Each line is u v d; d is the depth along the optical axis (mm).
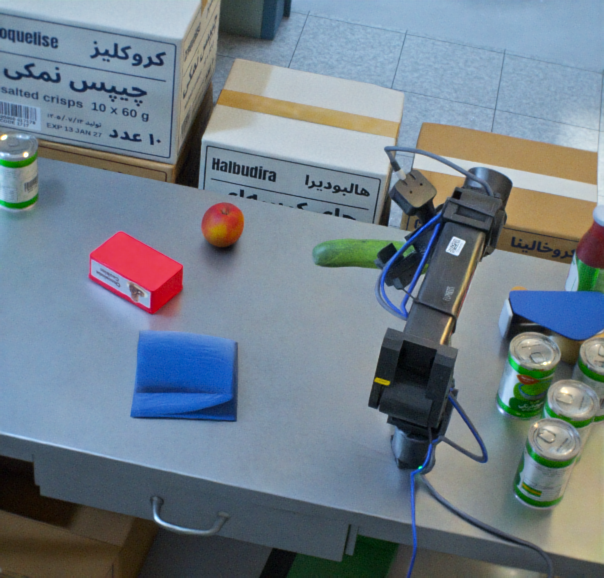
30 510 2687
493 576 2690
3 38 2381
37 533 2406
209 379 2071
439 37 4399
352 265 2051
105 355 2131
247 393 2105
